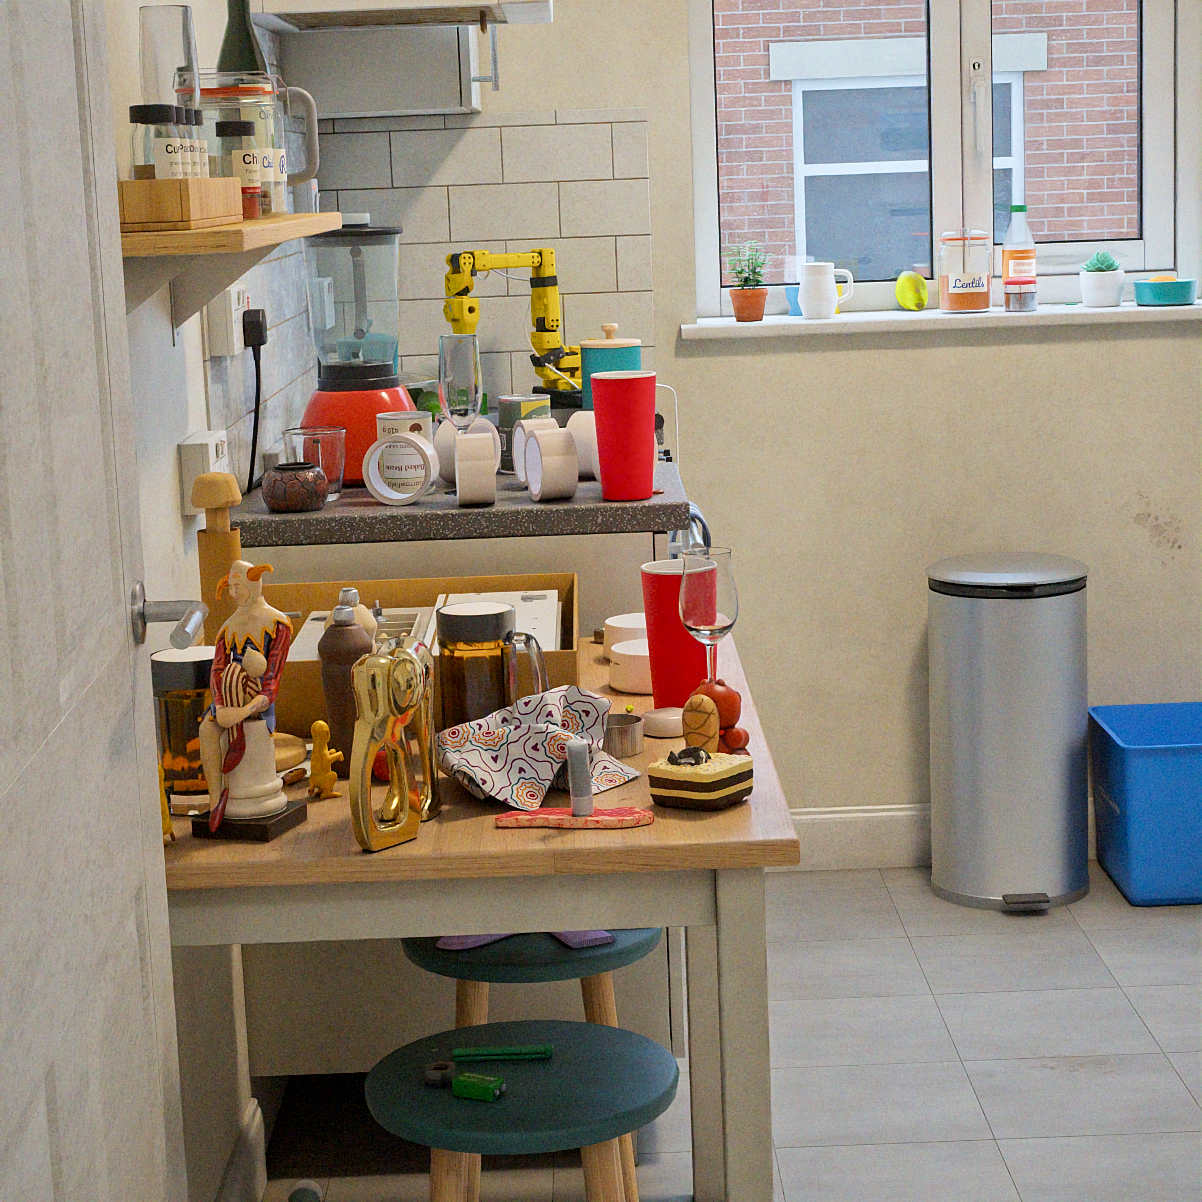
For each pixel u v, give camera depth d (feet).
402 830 7.259
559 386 14.404
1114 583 15.313
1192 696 15.441
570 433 10.675
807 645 15.357
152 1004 6.554
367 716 7.115
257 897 7.312
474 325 14.083
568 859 7.165
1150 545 15.275
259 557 10.550
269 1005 10.890
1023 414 15.128
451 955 9.376
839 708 15.428
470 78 13.469
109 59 8.573
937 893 14.901
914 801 15.535
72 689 5.596
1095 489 15.212
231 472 10.985
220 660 7.373
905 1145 11.162
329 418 11.371
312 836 7.386
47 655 5.281
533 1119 7.720
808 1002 13.111
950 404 15.112
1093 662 15.397
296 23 12.792
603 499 10.705
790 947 14.043
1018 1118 11.424
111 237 6.413
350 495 11.167
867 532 15.241
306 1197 10.501
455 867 7.165
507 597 10.105
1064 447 15.165
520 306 14.962
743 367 15.058
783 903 14.883
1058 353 15.067
